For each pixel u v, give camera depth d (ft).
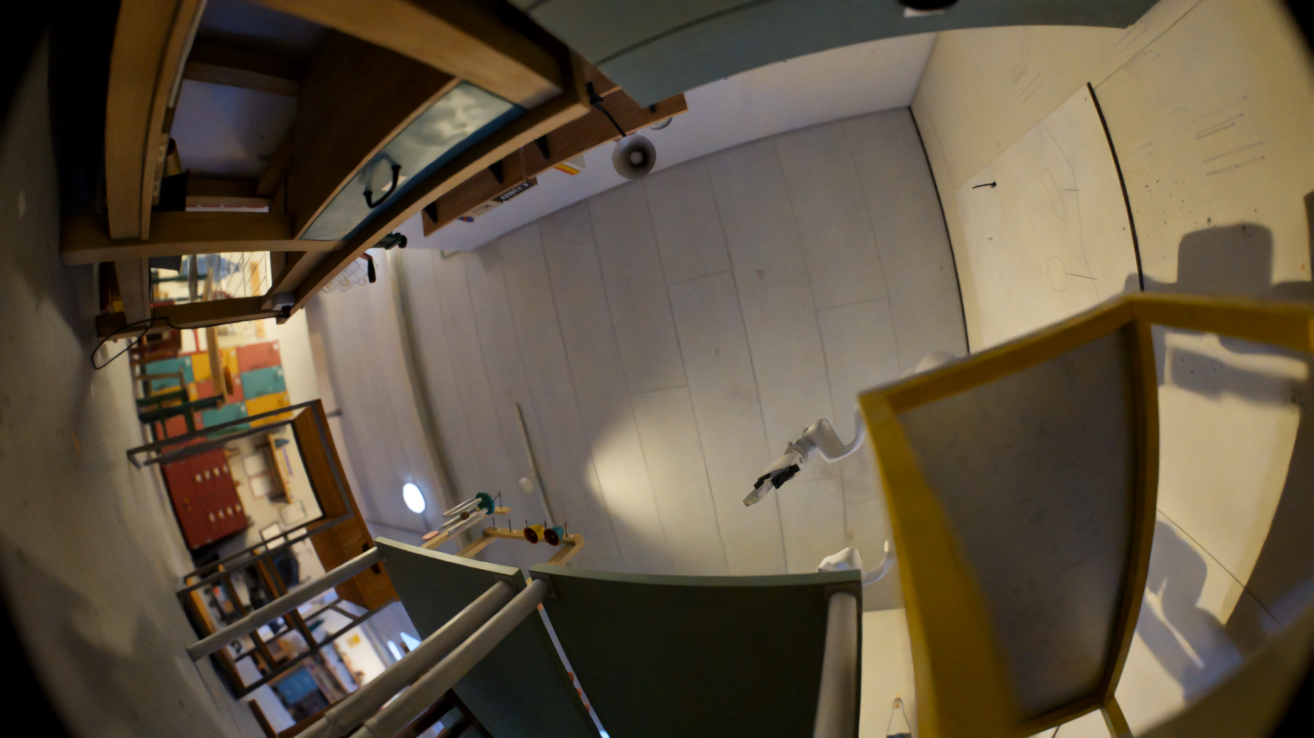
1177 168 1.020
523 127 1.914
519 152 5.120
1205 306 0.591
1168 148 1.038
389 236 3.799
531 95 1.731
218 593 11.951
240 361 9.396
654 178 7.803
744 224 7.345
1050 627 1.364
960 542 1.549
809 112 6.007
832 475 7.462
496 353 9.944
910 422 1.584
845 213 6.667
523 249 9.170
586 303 8.773
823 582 2.099
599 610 2.737
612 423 9.006
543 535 3.811
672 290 8.042
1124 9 0.726
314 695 12.921
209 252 1.629
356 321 12.495
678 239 7.838
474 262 9.803
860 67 4.558
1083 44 1.382
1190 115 0.757
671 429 8.518
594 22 1.226
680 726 2.723
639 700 2.816
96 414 1.069
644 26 1.313
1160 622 1.178
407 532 13.423
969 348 6.197
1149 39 0.787
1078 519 1.294
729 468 8.195
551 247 8.886
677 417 8.427
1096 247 2.134
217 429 3.257
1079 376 1.252
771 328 7.481
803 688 2.246
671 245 7.907
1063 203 2.458
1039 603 1.393
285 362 11.883
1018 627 1.445
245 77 1.601
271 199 3.375
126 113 0.428
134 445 2.578
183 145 1.863
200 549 6.962
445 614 3.404
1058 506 1.338
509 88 1.613
